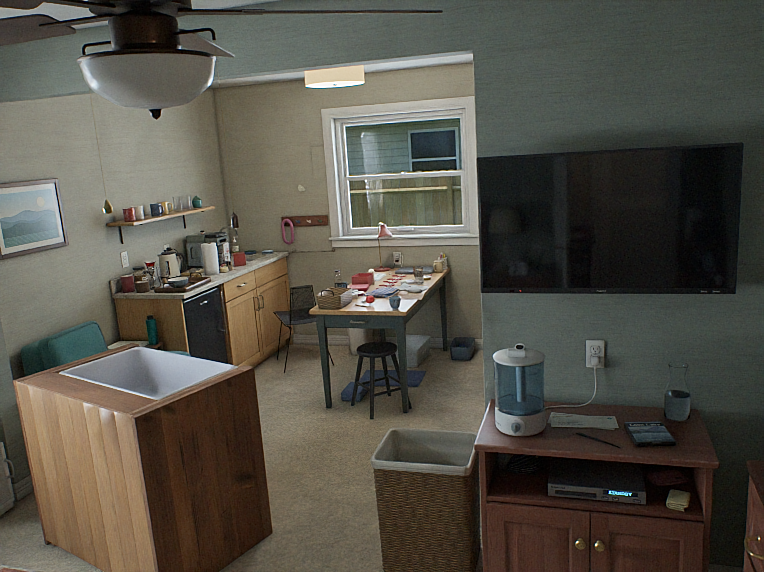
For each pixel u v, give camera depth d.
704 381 2.533
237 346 5.369
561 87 2.447
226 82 5.642
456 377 5.234
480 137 2.573
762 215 2.348
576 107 2.447
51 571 3.082
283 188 6.102
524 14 2.428
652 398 2.605
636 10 2.319
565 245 2.467
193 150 5.798
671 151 2.292
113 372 3.437
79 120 4.498
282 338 6.144
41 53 3.066
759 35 2.230
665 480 2.399
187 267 5.557
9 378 3.718
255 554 3.108
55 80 3.077
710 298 2.460
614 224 2.400
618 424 2.444
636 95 2.380
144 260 5.159
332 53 2.668
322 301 4.590
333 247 6.089
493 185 2.495
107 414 2.689
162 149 5.375
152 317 4.660
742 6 2.225
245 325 5.494
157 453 2.677
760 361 2.459
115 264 4.843
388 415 4.592
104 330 4.733
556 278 2.504
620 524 2.270
